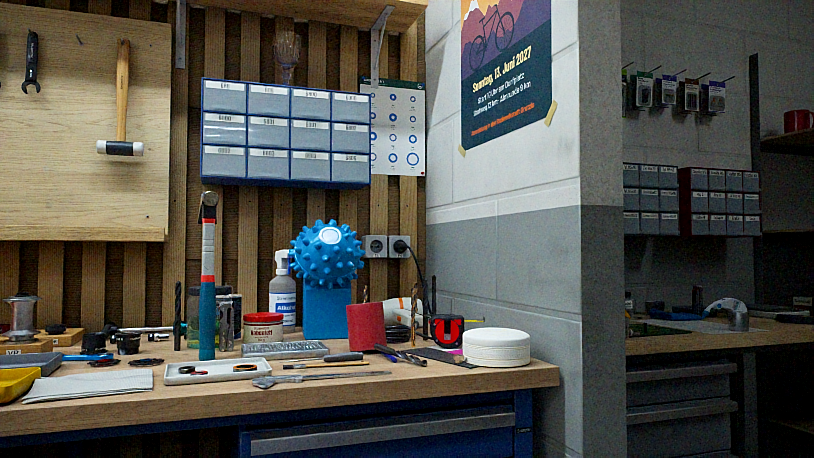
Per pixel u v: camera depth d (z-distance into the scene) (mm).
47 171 1322
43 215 1316
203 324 1045
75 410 749
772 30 2196
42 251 1346
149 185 1395
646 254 1950
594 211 980
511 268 1194
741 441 1982
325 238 1279
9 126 1300
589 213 977
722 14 2112
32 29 1323
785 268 2172
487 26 1316
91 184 1352
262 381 859
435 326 1170
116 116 1376
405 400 956
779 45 2207
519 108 1169
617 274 992
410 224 1662
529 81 1132
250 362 1009
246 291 1499
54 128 1330
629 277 1922
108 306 1405
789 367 2159
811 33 2270
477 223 1355
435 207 1628
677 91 2024
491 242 1284
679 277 1996
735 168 2104
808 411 2060
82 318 1368
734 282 2084
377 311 1136
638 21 1976
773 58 2193
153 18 1464
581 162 975
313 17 1565
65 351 1149
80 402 760
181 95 1463
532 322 1111
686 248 2011
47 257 1349
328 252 1268
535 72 1111
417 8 1507
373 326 1124
